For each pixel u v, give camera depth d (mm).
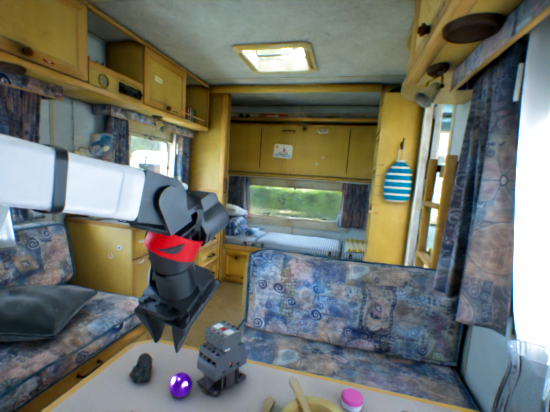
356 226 3324
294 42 1785
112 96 1689
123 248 1710
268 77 2477
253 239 3084
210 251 2765
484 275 772
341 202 3324
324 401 531
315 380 638
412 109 2168
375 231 2325
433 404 592
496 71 786
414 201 2154
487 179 759
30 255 1416
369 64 2069
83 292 1331
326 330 1233
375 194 2296
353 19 1503
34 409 965
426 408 578
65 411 517
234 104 3532
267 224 3628
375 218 2315
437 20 775
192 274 409
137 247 1763
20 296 1193
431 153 2119
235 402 562
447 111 3054
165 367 649
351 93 2788
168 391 579
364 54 1911
